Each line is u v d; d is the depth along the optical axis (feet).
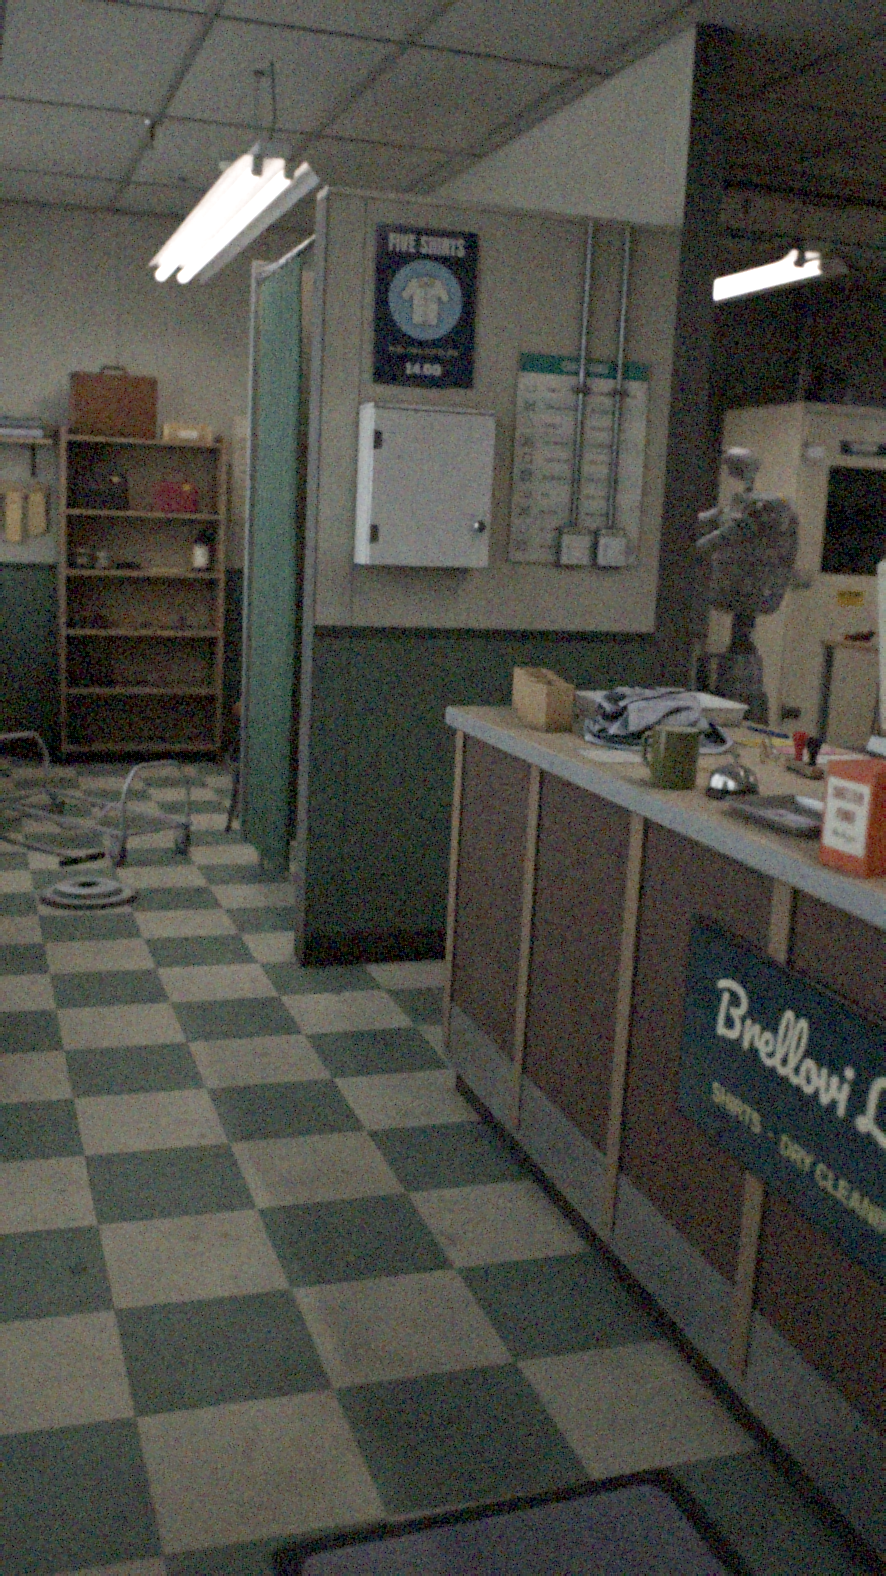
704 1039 7.073
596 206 15.689
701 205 13.830
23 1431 6.797
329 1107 10.754
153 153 19.565
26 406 23.696
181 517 23.827
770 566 18.278
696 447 14.295
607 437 13.968
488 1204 9.336
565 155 16.464
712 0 12.891
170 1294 8.076
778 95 15.650
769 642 25.373
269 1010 12.785
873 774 5.790
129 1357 7.449
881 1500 5.772
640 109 14.630
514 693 10.562
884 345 28.425
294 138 18.491
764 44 13.968
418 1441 6.877
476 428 13.070
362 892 14.101
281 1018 12.597
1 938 14.493
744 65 14.664
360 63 15.251
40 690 24.638
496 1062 9.981
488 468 13.177
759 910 6.670
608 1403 7.247
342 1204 9.244
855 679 25.374
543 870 9.158
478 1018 10.359
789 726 25.133
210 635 24.348
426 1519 6.320
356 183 20.823
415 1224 9.025
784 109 16.144
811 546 24.596
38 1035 11.912
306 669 13.701
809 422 24.139
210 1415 6.999
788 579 18.569
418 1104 10.886
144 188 21.791
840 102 15.752
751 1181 6.712
